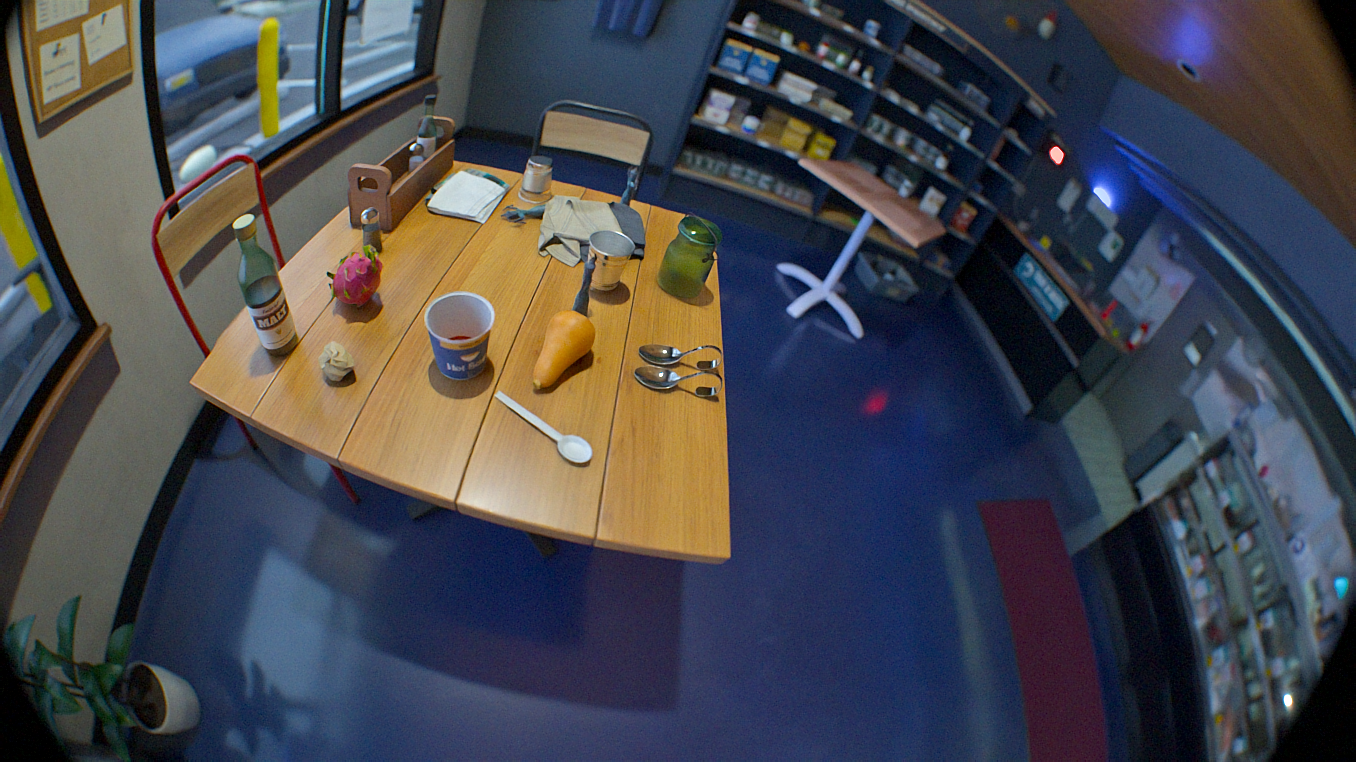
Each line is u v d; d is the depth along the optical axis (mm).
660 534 475
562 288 724
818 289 2366
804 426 1719
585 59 2408
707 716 843
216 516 694
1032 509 1738
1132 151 2014
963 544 1472
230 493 766
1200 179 1168
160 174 460
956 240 3066
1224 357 1616
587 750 704
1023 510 1713
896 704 918
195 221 525
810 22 2161
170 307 617
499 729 682
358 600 779
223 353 399
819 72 2405
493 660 816
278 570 713
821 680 971
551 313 675
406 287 616
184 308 527
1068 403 2305
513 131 2746
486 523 1084
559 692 807
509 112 2643
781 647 1039
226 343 411
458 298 533
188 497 665
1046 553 1522
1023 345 2536
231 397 369
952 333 2842
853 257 3046
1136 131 1729
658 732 784
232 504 750
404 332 557
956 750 762
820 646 1059
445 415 493
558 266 763
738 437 1584
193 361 747
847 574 1271
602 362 636
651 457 548
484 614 898
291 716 452
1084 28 1607
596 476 505
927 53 2175
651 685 884
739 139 2795
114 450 388
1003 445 2074
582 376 607
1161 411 2423
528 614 940
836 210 3052
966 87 2100
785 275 2547
